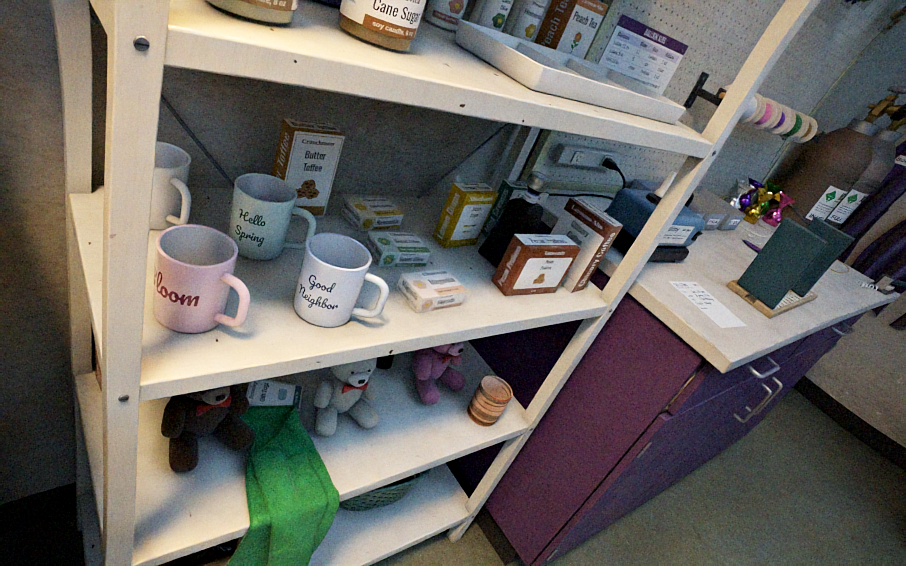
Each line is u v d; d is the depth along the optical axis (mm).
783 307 1205
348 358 670
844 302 1493
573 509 1233
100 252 639
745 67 791
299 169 813
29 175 722
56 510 1154
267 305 670
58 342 904
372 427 1039
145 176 389
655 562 1644
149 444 846
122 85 342
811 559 1908
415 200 1091
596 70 896
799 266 1110
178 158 724
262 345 612
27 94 667
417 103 483
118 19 319
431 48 605
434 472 1456
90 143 685
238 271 704
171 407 806
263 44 379
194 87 770
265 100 843
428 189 1106
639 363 1074
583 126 634
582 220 961
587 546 1608
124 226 403
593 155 1315
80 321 837
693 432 1332
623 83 896
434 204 1109
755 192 2115
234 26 389
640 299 1050
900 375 2636
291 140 778
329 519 898
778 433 2533
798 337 1181
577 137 1275
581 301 988
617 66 1189
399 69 460
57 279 834
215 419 859
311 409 1022
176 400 824
